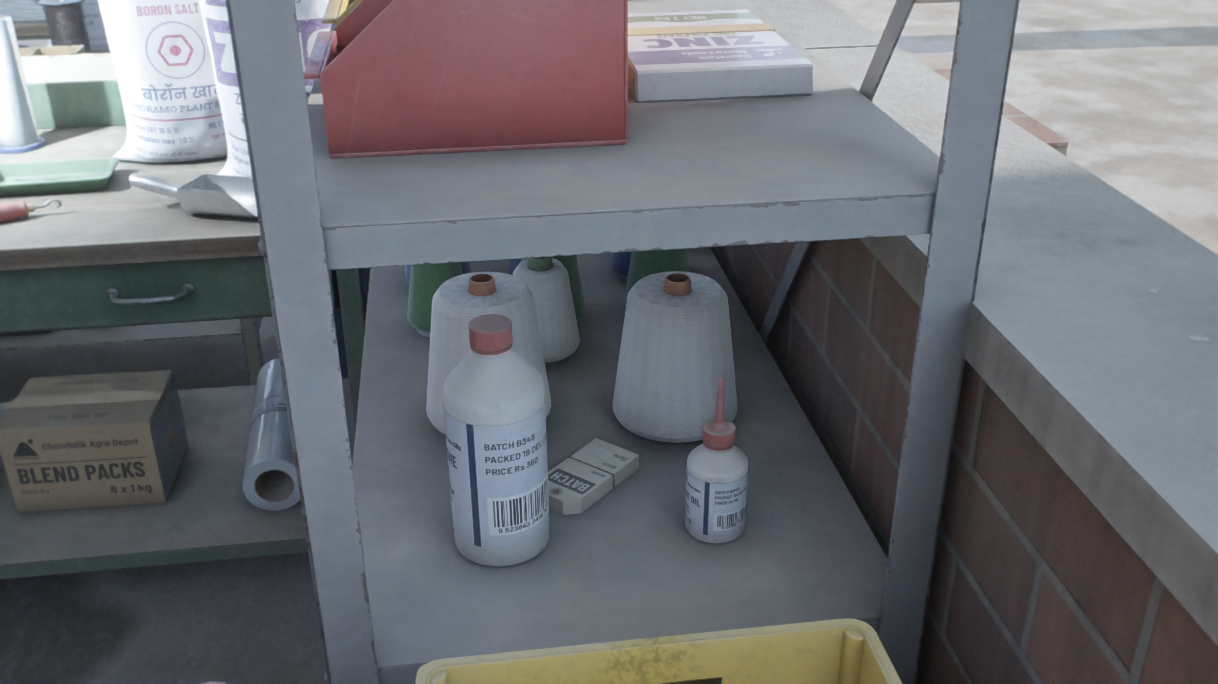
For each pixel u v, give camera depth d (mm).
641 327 1197
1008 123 1261
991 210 1031
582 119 912
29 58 2747
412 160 894
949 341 879
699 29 1156
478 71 884
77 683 2274
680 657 773
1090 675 761
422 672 746
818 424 1313
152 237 2014
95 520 2408
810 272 1303
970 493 925
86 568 2313
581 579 1048
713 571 1057
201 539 2349
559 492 1140
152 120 2296
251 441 2484
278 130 738
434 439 1258
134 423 2367
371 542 1098
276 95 728
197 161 2376
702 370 1202
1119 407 728
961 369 892
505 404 987
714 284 1228
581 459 1192
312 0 2074
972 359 869
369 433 1270
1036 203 1046
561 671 764
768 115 995
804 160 889
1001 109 800
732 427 1063
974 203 829
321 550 886
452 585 1041
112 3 2200
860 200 822
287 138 741
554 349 1381
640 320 1196
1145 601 693
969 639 946
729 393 1239
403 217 788
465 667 751
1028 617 842
